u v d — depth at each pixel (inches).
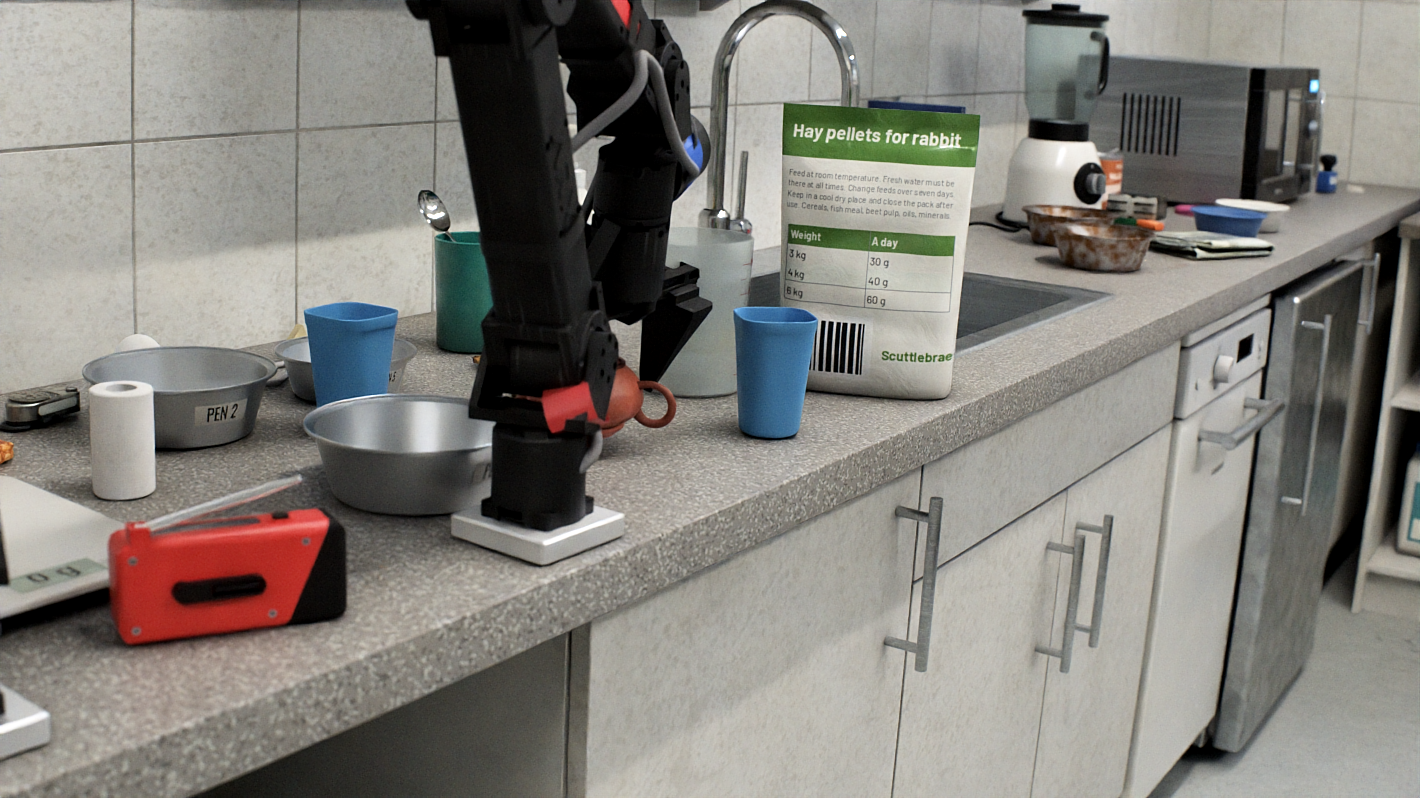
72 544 35.87
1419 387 130.70
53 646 31.73
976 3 109.34
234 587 32.55
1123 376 74.55
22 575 33.67
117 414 40.95
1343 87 148.27
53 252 52.93
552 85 35.79
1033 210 98.04
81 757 27.03
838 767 55.03
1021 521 66.02
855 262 55.46
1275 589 101.18
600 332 39.50
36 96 51.53
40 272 52.60
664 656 44.65
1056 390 62.78
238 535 32.71
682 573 41.85
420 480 40.75
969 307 82.01
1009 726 68.84
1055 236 88.28
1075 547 68.17
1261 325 93.84
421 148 66.97
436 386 55.41
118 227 55.02
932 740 61.72
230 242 59.28
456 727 45.11
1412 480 129.67
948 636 61.36
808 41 91.43
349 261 64.47
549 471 38.66
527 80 34.69
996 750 67.97
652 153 44.68
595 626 41.70
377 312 49.34
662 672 44.69
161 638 32.22
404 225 66.78
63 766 26.63
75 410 49.28
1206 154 116.17
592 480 45.19
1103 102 120.72
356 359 47.36
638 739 44.16
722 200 79.93
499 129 35.58
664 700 44.99
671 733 45.55
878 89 99.10
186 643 32.39
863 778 56.91
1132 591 81.21
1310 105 125.98
